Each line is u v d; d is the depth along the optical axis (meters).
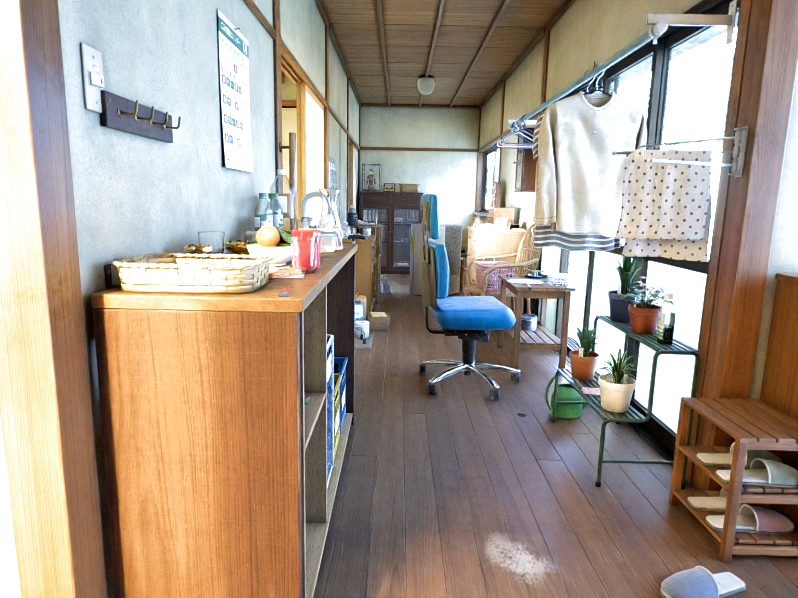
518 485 2.199
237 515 1.225
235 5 2.142
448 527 1.905
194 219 1.762
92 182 1.173
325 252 2.154
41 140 0.979
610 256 3.216
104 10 1.205
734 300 1.984
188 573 1.252
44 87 0.984
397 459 2.400
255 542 1.236
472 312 3.102
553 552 1.779
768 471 1.737
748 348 2.015
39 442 1.054
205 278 1.161
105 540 1.258
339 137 5.867
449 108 8.497
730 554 1.740
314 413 1.554
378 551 1.767
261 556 1.242
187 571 1.251
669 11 2.536
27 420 1.046
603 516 1.991
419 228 6.459
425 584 1.619
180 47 1.621
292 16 3.246
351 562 1.710
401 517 1.960
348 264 2.617
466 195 8.728
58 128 1.026
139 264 1.145
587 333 2.592
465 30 4.793
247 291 1.185
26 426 1.048
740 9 1.975
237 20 2.172
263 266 1.261
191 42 1.705
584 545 1.819
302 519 1.352
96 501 1.186
